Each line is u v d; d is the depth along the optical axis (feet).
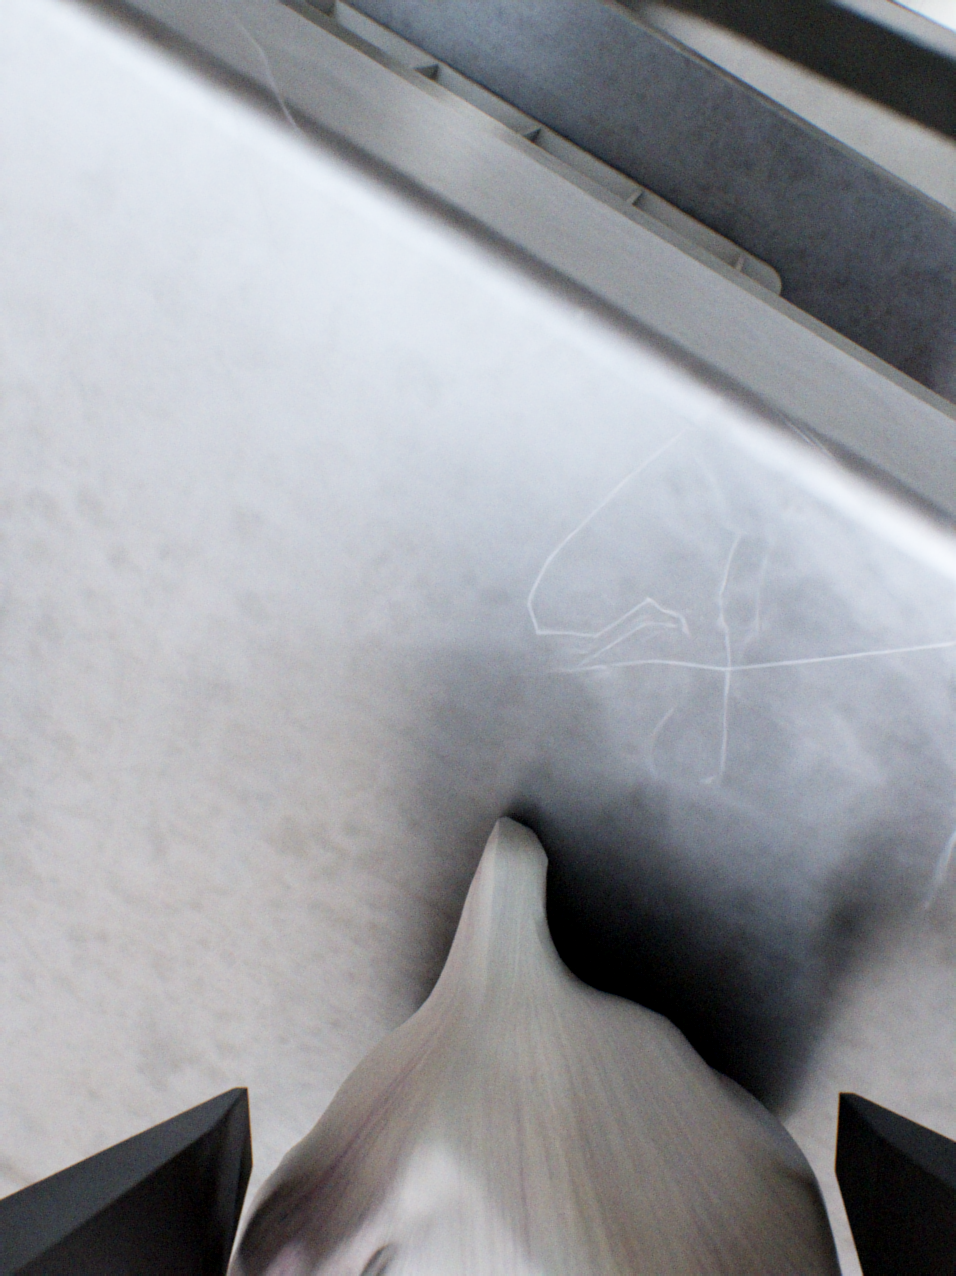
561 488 0.424
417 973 0.539
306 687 0.488
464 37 2.310
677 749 0.457
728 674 0.439
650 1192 0.394
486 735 0.476
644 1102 0.418
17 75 0.410
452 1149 0.399
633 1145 0.403
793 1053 0.505
